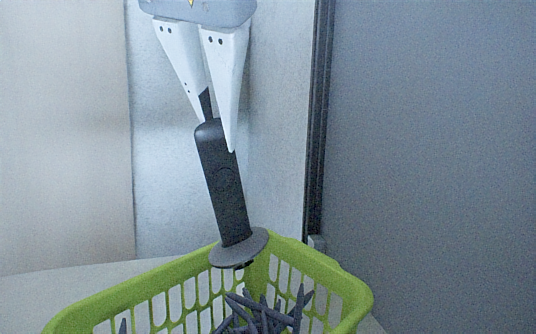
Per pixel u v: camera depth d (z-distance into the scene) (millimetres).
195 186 1760
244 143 1943
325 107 806
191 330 588
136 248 1739
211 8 236
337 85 762
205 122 334
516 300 382
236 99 306
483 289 412
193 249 1824
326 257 521
